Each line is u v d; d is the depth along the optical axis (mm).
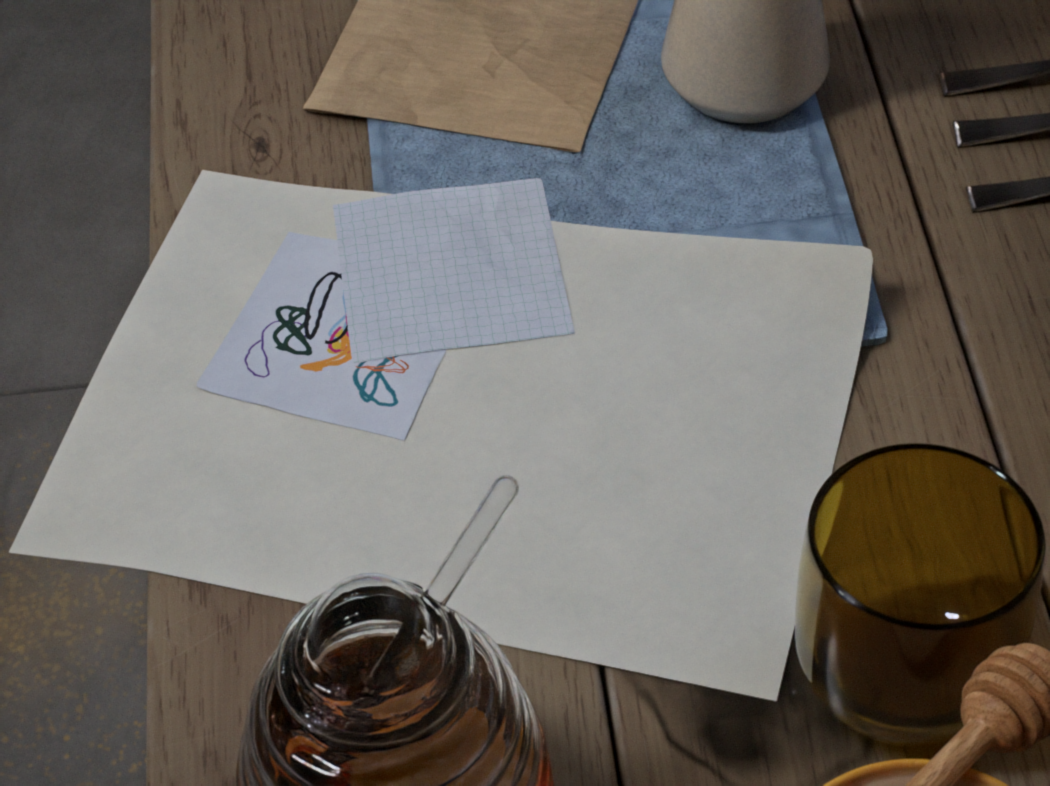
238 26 1039
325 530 839
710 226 934
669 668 792
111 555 837
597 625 806
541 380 880
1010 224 935
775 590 813
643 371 881
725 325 896
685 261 916
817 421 865
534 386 879
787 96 957
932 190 950
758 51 940
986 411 871
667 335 893
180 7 1050
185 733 782
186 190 967
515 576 822
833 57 1010
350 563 829
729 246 913
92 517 851
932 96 990
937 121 979
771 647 796
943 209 942
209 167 976
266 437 871
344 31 1025
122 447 872
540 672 794
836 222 933
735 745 770
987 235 931
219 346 904
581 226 934
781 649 795
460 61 1008
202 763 774
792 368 881
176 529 842
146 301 922
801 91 960
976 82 989
